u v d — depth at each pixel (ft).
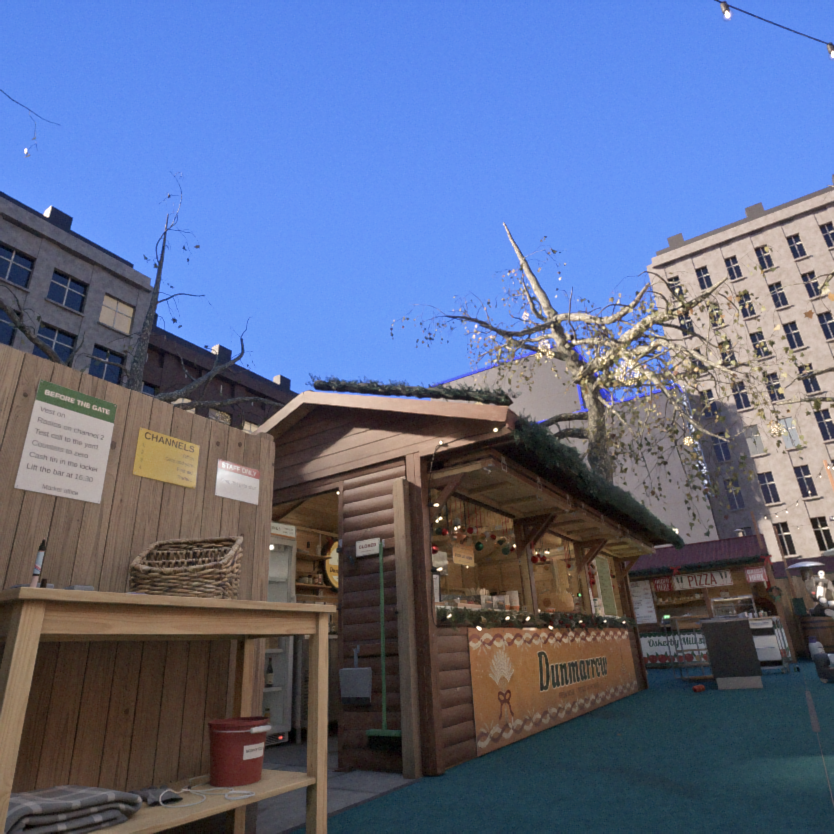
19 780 5.464
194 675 7.368
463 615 12.869
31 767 5.577
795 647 44.422
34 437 6.416
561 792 9.010
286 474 15.547
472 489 14.918
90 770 6.027
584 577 22.508
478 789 9.529
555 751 12.478
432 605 12.003
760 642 30.201
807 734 12.417
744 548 41.185
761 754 10.762
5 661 4.293
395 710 11.610
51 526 6.340
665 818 7.365
